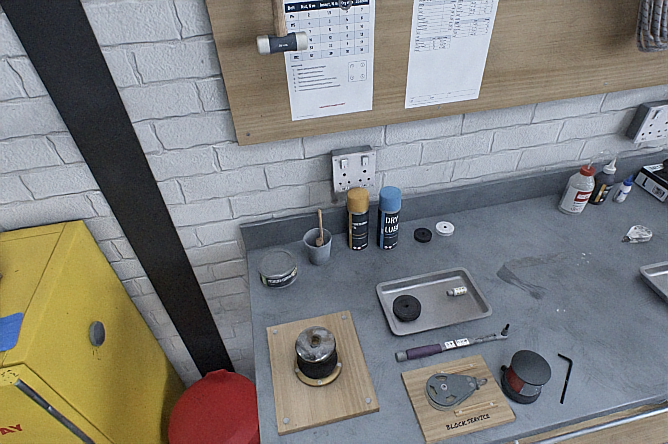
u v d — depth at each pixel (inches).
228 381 55.76
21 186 37.82
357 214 43.84
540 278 43.52
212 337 59.04
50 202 39.54
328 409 32.91
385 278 44.43
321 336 33.90
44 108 33.80
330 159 43.56
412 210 50.47
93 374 37.90
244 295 55.00
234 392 54.38
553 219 50.72
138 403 46.63
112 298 44.71
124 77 33.61
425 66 38.17
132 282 48.86
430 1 34.38
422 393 33.72
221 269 50.78
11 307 32.58
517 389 33.13
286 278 43.31
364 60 36.47
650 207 51.71
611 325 38.73
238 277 52.42
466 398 33.15
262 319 40.93
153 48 32.67
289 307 41.94
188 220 44.67
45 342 31.61
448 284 43.21
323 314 41.09
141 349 50.28
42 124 34.61
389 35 35.53
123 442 41.39
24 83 32.25
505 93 42.18
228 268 50.94
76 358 35.53
